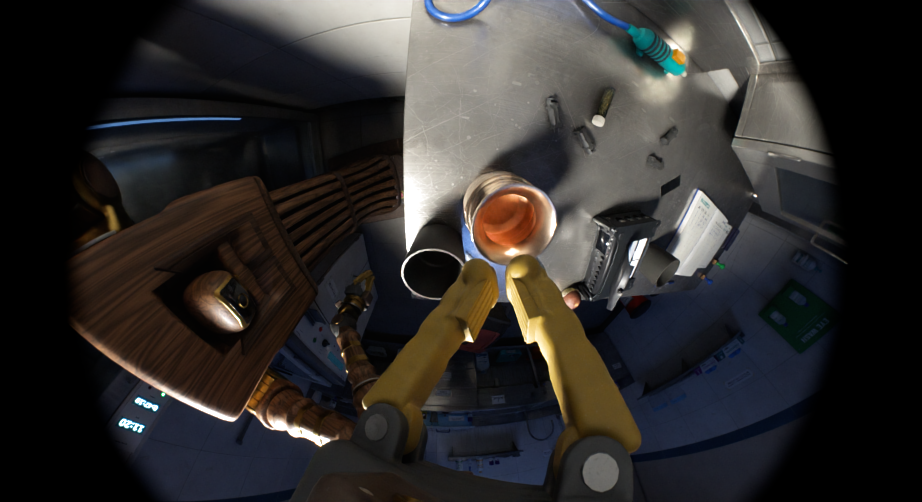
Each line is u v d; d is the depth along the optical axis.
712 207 0.199
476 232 0.167
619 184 0.215
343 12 0.121
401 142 0.784
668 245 0.284
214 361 0.104
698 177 0.177
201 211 0.109
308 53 0.204
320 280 0.709
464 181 0.226
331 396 1.278
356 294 0.442
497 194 0.146
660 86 0.108
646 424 0.928
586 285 0.326
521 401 1.341
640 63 0.098
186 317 0.109
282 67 0.214
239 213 0.174
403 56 0.312
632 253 0.240
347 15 0.131
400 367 0.060
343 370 0.831
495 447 1.309
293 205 0.315
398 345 1.828
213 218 0.129
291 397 0.203
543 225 0.171
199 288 0.100
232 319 0.137
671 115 0.129
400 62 0.344
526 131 0.185
